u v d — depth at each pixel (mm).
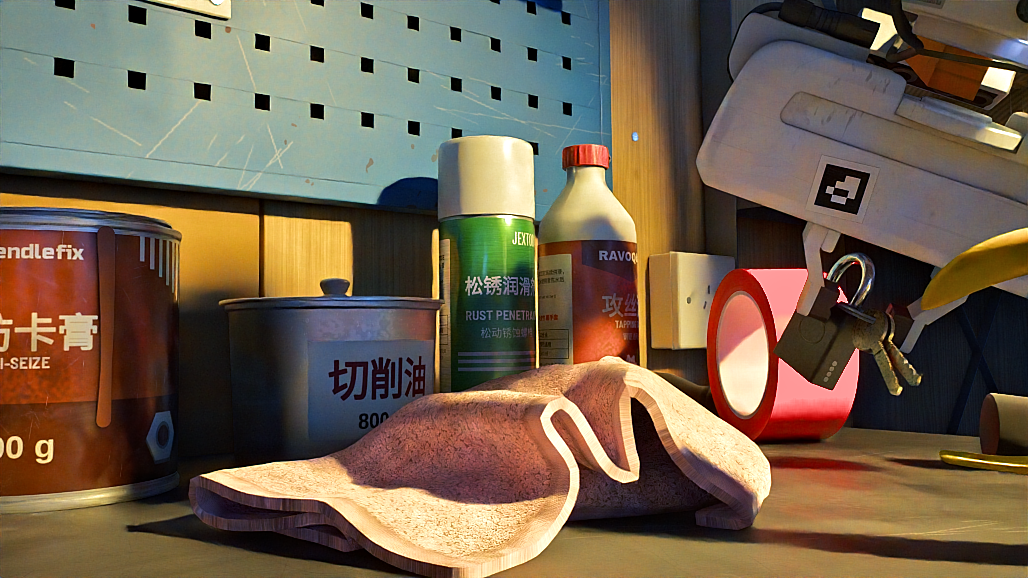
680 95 872
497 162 576
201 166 536
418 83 644
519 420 300
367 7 644
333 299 454
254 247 579
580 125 750
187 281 549
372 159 616
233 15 556
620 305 626
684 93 876
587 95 757
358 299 457
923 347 1172
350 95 607
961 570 256
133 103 514
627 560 272
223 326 562
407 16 667
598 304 620
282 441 459
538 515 291
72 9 515
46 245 373
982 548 282
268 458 462
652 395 310
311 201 595
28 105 478
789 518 332
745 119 413
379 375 467
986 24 356
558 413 303
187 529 327
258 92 564
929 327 1186
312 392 456
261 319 464
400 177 630
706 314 822
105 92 504
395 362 473
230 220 569
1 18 472
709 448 325
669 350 841
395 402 473
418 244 662
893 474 433
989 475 426
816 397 533
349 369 460
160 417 408
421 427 349
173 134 528
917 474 432
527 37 716
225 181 546
